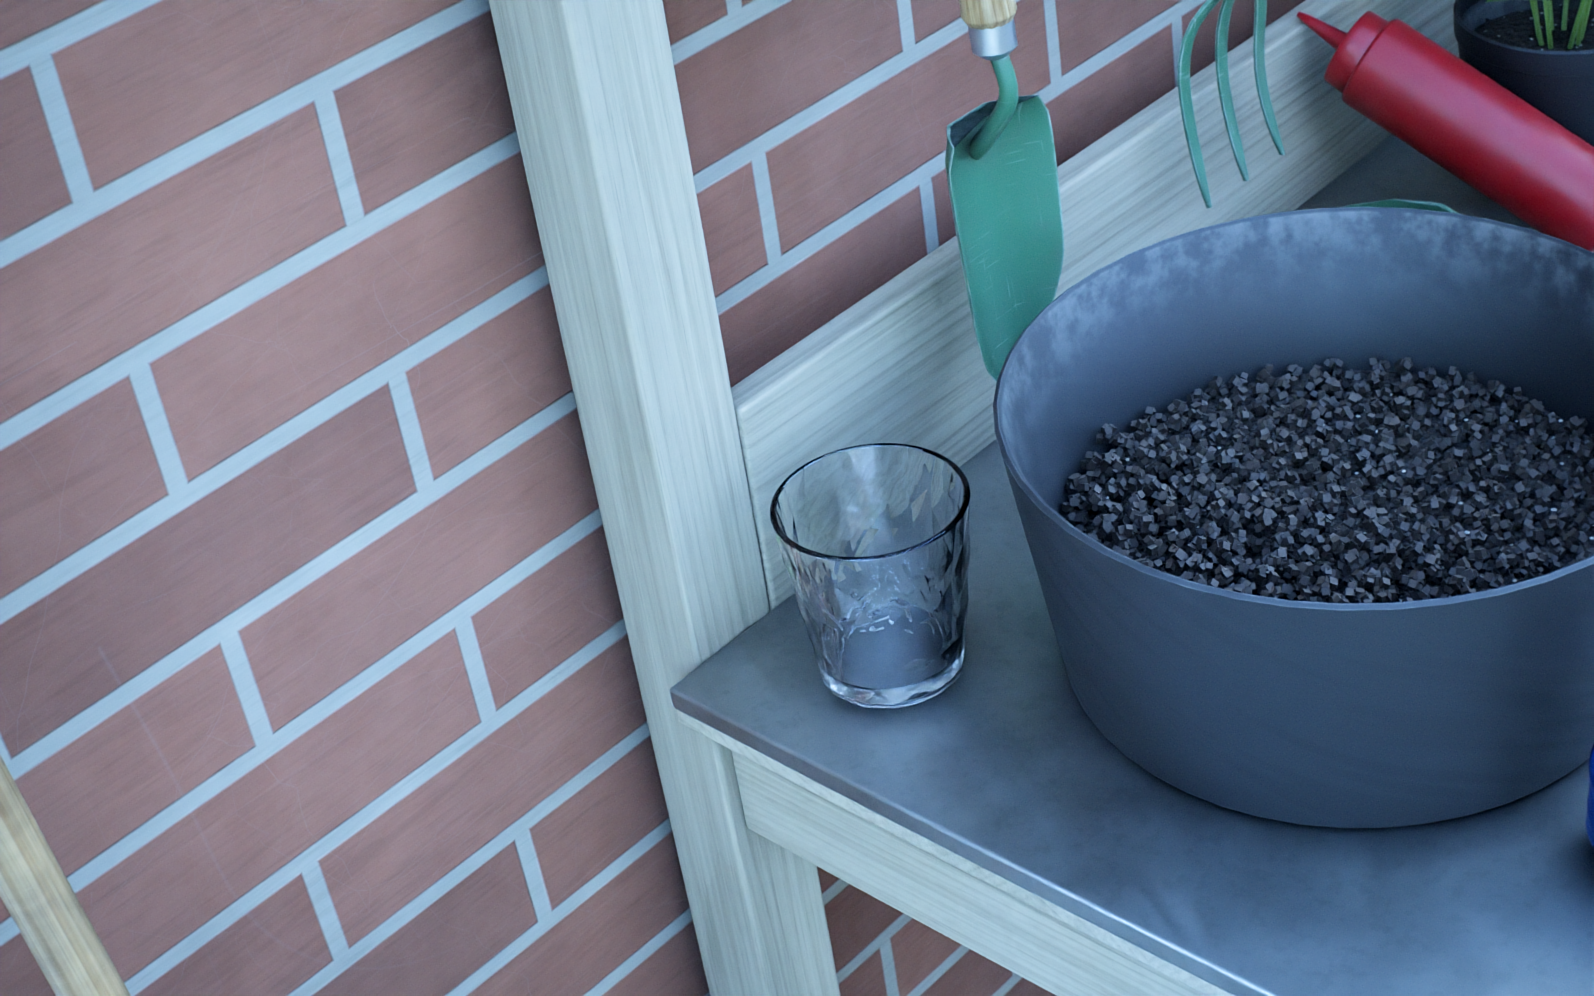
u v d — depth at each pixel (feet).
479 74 3.189
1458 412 3.503
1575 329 3.444
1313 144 4.461
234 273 2.988
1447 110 4.143
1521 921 2.930
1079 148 4.276
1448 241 3.550
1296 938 2.961
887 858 3.539
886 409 3.726
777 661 3.555
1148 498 3.453
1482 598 2.796
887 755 3.350
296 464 3.160
